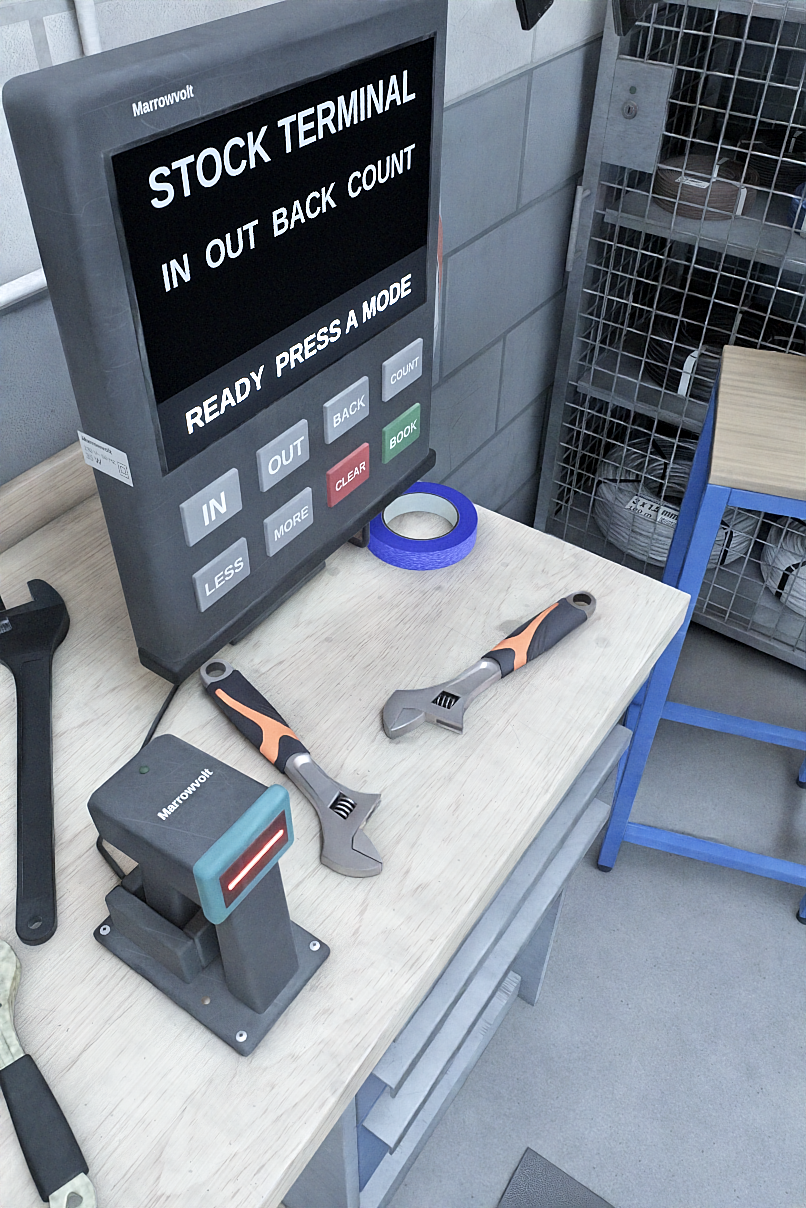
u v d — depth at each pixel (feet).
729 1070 4.905
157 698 2.786
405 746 2.671
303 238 2.152
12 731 2.691
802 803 6.097
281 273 2.138
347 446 2.677
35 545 3.276
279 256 2.110
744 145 6.159
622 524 7.269
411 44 2.192
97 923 2.276
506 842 2.452
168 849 1.707
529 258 5.783
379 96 2.170
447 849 2.434
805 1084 4.860
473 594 3.126
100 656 2.904
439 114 2.397
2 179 2.771
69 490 3.377
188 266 1.897
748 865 5.285
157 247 1.812
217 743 2.670
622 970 5.282
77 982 2.172
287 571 2.683
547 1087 4.833
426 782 2.583
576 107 5.497
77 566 3.200
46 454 3.314
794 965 5.316
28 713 2.690
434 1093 4.588
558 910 4.445
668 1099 4.799
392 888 2.353
